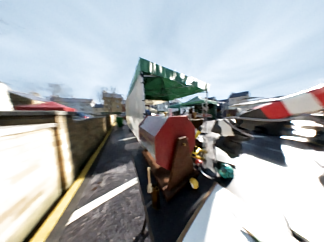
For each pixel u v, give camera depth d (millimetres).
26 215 726
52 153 938
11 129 622
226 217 240
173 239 207
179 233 215
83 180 1167
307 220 247
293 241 213
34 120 885
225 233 213
